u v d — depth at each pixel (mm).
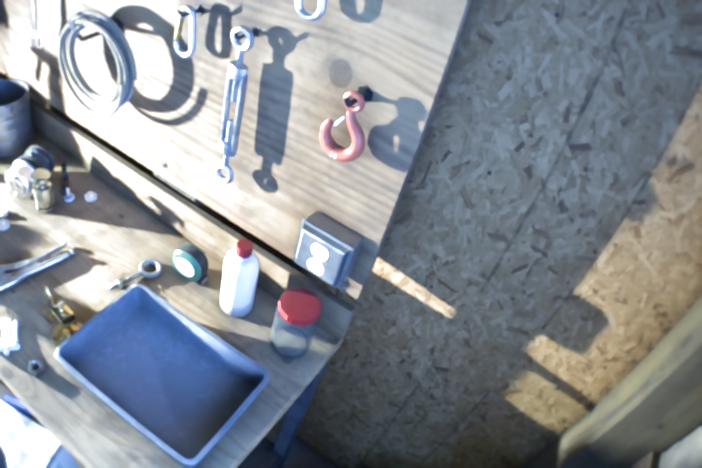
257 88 874
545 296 922
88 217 1235
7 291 1038
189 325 1009
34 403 873
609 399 901
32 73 1294
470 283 1016
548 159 792
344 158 784
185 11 835
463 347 1113
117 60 942
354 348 1337
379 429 1468
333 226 913
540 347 985
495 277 972
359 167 837
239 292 1038
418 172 959
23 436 893
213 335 988
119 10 969
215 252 1195
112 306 1000
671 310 759
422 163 944
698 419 677
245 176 1005
